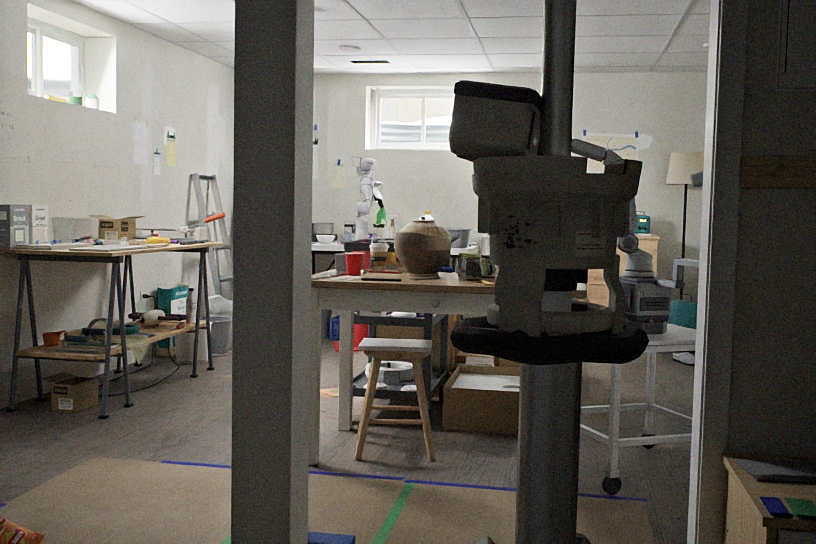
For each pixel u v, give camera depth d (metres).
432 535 2.840
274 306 2.222
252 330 2.237
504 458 3.735
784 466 1.917
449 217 7.378
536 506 0.982
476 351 0.948
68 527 2.844
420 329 4.888
